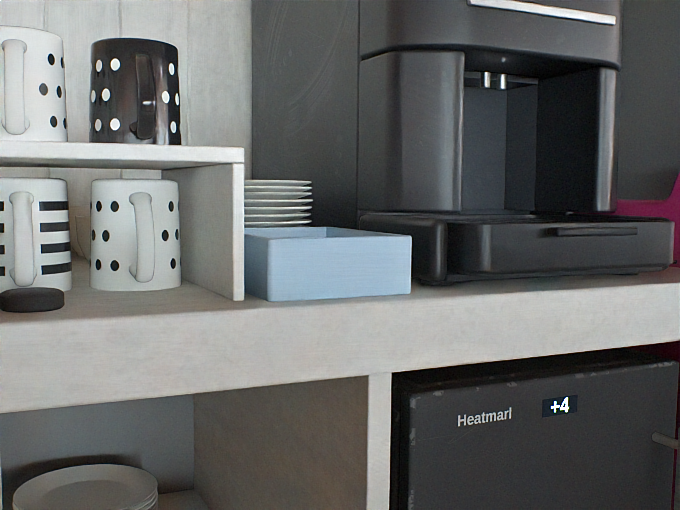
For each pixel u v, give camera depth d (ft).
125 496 3.056
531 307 2.216
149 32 3.536
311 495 2.407
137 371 1.738
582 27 2.547
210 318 1.802
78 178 3.453
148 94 2.019
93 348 1.691
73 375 1.677
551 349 2.262
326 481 2.299
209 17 3.649
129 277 2.138
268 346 1.871
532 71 2.784
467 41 2.361
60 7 3.358
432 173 2.401
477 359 2.148
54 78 2.043
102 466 3.309
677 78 3.160
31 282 1.974
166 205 2.185
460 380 2.397
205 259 2.182
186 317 1.777
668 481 2.720
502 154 3.110
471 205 3.065
